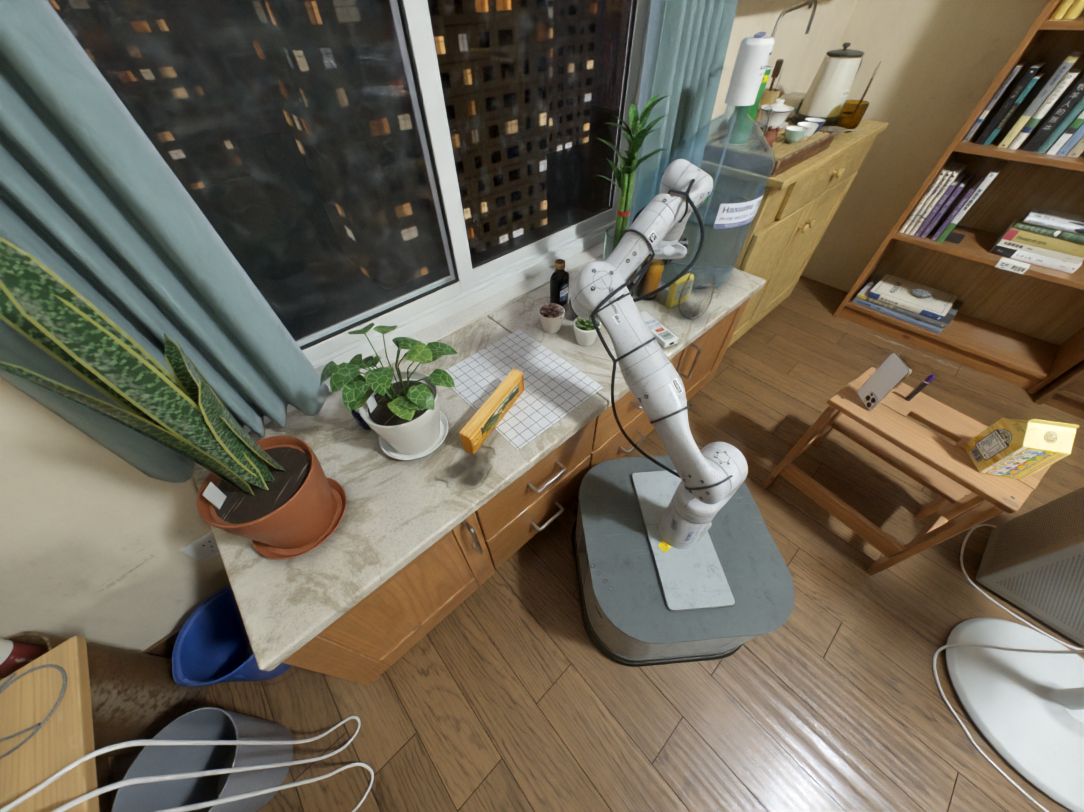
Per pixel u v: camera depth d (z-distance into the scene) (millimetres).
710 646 895
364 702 976
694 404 1627
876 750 899
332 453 824
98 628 882
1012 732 893
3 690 500
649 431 1407
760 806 842
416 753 910
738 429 1533
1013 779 866
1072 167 1284
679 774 877
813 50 1599
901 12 1550
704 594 844
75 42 434
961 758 889
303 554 679
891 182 1815
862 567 1171
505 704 967
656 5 872
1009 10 1381
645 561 903
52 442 646
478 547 833
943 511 1073
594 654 1033
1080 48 1320
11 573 711
